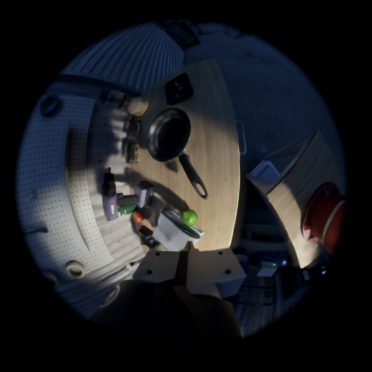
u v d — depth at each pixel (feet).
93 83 0.643
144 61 1.227
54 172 0.572
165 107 1.082
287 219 0.530
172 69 2.267
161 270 0.252
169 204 1.273
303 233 0.373
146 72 1.479
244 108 2.547
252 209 3.062
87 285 0.635
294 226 0.473
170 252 0.363
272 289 0.874
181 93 0.906
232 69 2.065
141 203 1.279
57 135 0.501
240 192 3.277
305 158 0.371
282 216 0.565
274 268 1.073
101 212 1.379
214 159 0.877
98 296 0.671
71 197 0.841
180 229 0.949
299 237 0.413
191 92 0.830
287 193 0.531
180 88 0.866
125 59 0.777
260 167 2.383
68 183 0.773
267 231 2.554
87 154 1.084
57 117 0.386
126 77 1.100
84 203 1.036
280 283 0.878
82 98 0.627
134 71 1.173
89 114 0.874
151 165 1.359
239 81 2.194
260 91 1.887
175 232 0.990
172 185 1.197
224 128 0.766
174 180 1.169
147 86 1.659
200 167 0.968
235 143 0.742
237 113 2.763
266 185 0.813
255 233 2.846
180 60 2.616
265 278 1.400
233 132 0.730
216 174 0.889
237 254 1.916
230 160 0.796
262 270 1.251
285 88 1.079
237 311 0.729
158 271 0.246
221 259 0.286
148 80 1.612
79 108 0.670
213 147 0.861
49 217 0.452
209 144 0.877
